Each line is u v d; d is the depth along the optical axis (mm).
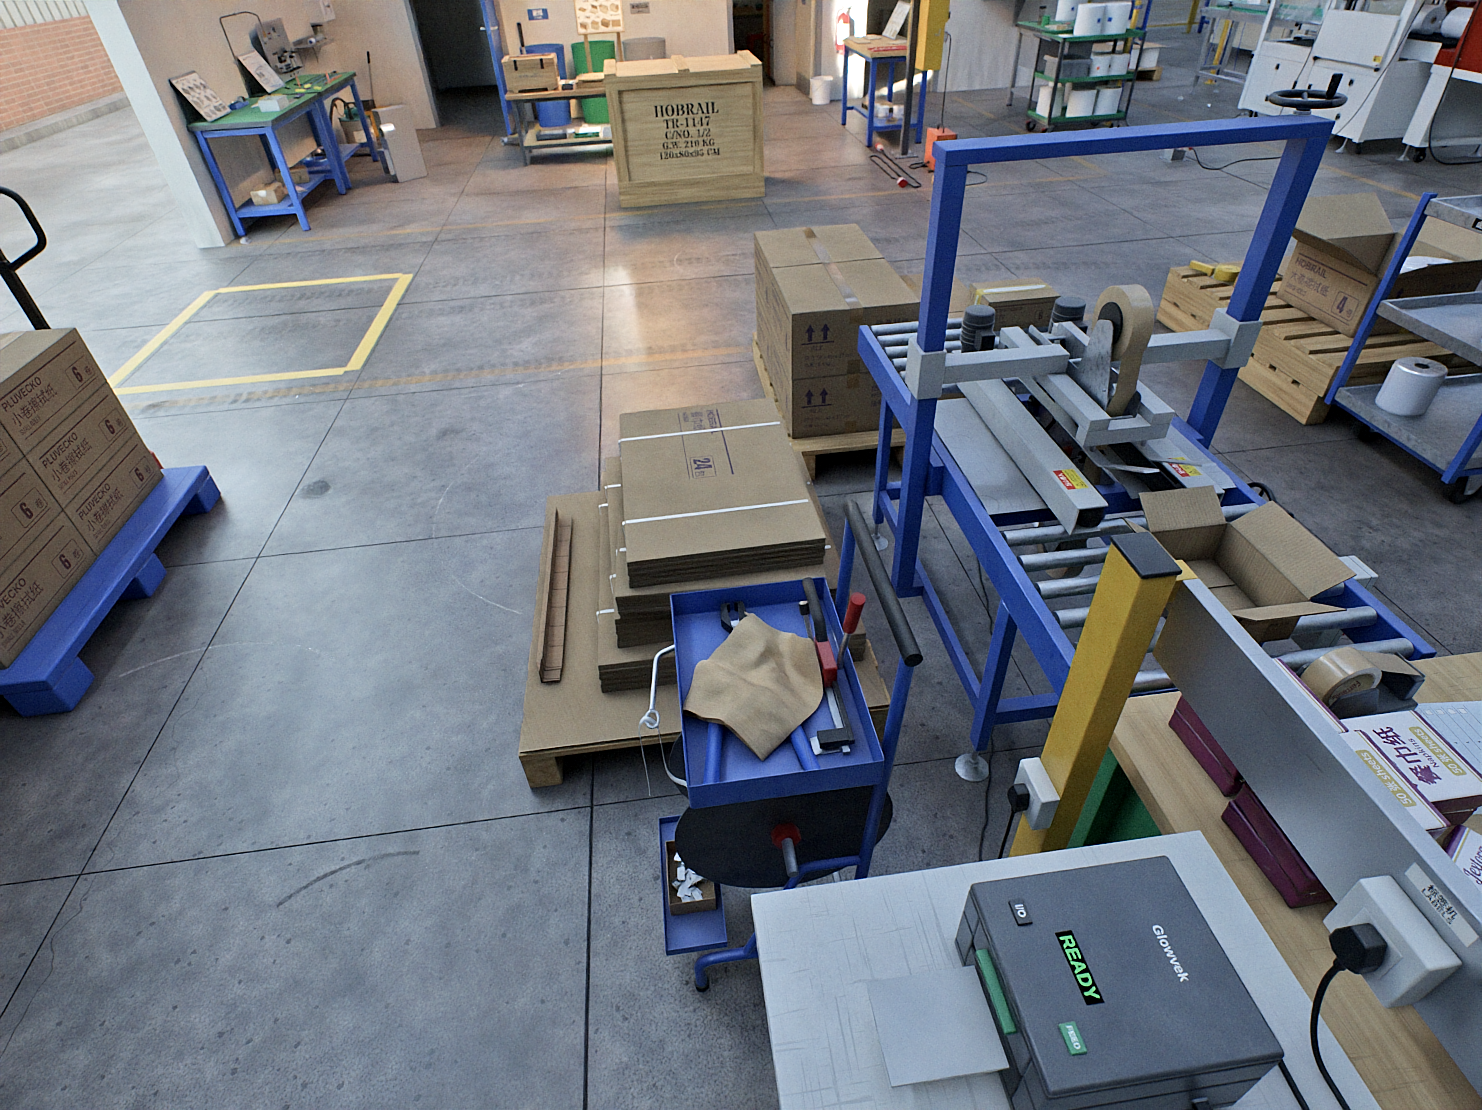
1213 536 1635
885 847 1952
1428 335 2779
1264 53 7557
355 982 1753
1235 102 8697
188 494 3105
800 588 1550
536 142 7646
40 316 3074
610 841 1997
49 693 2354
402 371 4208
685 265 5319
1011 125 8264
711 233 5839
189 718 2374
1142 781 1252
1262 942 922
